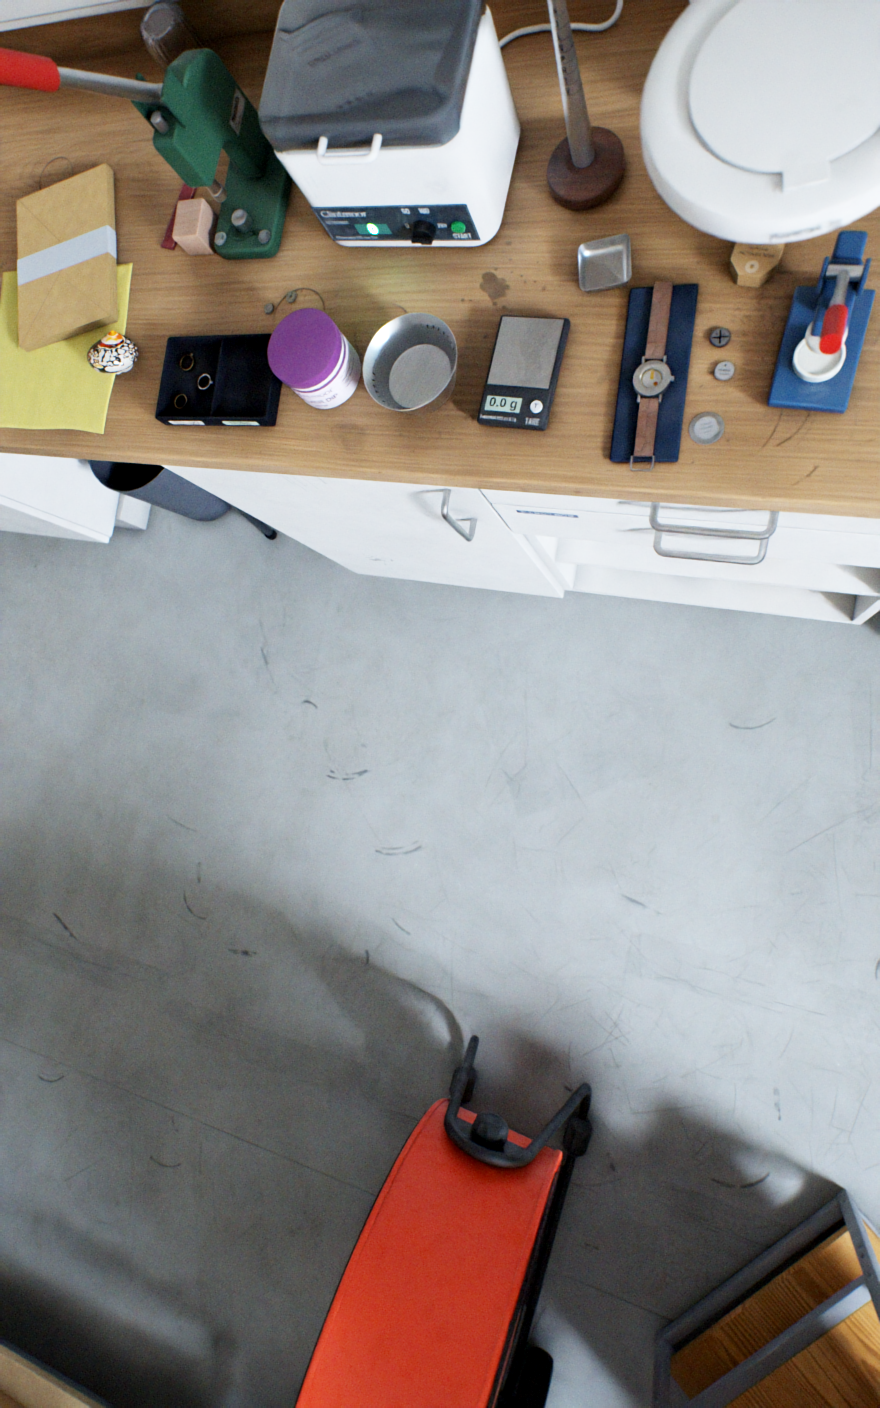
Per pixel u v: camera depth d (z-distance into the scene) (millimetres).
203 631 2020
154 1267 1911
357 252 920
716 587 1497
